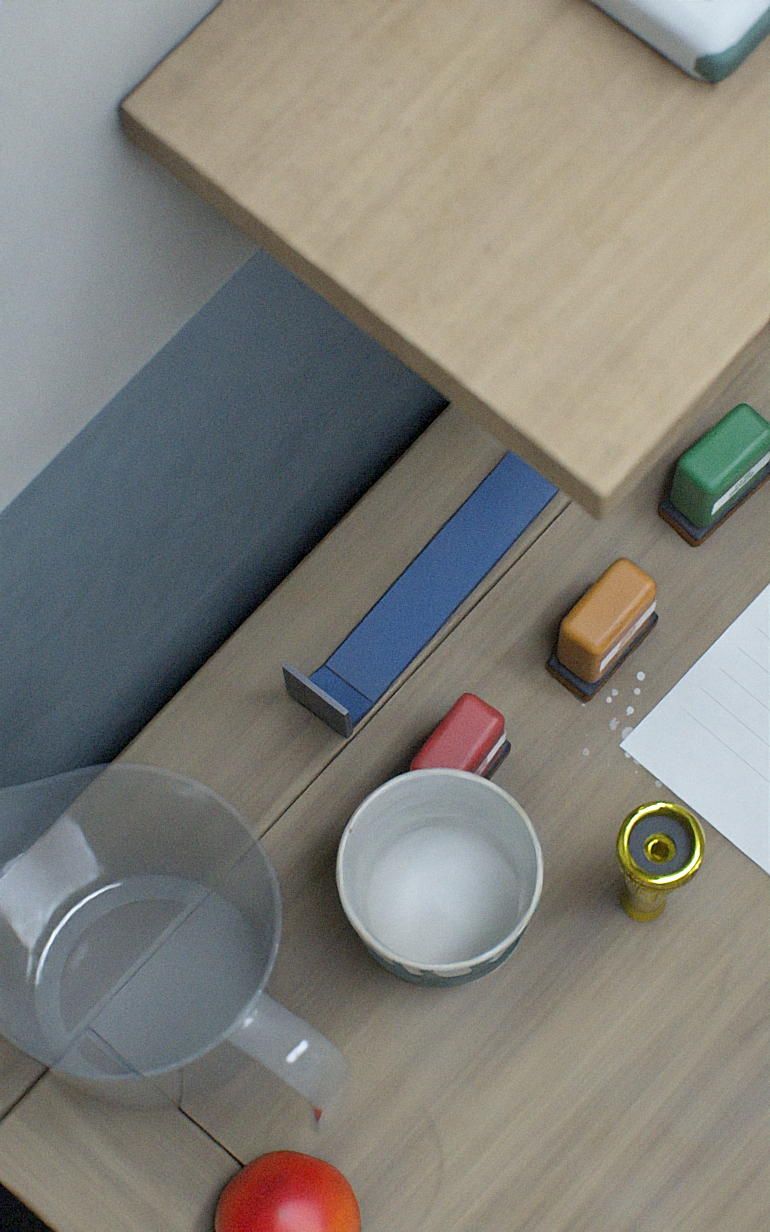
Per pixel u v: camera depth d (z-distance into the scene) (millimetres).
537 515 1342
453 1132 1265
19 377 960
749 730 1314
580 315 854
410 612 1327
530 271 858
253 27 881
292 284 1111
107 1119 1267
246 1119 1267
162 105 874
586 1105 1268
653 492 1348
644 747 1312
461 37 880
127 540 1159
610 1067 1273
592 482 839
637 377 848
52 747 1267
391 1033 1278
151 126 872
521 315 854
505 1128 1266
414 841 1281
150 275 990
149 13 853
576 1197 1257
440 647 1327
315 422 1253
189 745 1314
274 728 1316
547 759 1312
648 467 858
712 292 856
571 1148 1263
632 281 857
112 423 1057
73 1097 1270
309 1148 1264
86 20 824
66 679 1218
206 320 1063
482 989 1283
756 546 1340
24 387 969
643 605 1271
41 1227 1998
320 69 877
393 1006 1281
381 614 1327
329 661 1321
